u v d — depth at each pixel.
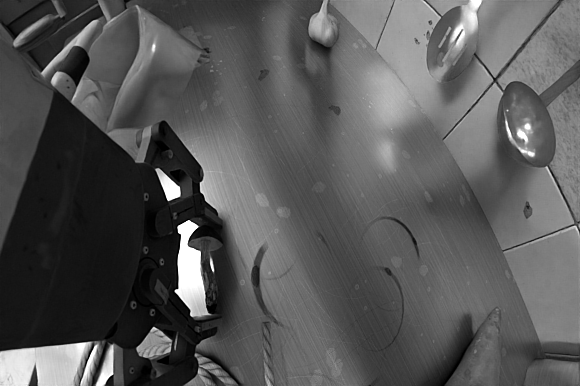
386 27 0.314
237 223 0.202
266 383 0.146
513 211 0.208
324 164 0.241
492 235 0.241
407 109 0.303
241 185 0.217
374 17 0.327
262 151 0.235
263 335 0.162
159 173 0.207
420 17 0.250
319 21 0.292
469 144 0.253
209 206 0.173
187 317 0.105
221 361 0.152
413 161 0.264
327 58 0.316
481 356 0.143
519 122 0.157
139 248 0.061
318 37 0.305
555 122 0.131
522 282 0.209
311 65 0.304
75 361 0.115
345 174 0.240
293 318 0.176
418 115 0.303
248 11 0.347
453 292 0.202
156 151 0.110
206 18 0.327
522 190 0.189
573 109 0.110
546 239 0.166
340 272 0.198
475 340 0.164
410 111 0.302
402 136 0.278
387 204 0.233
